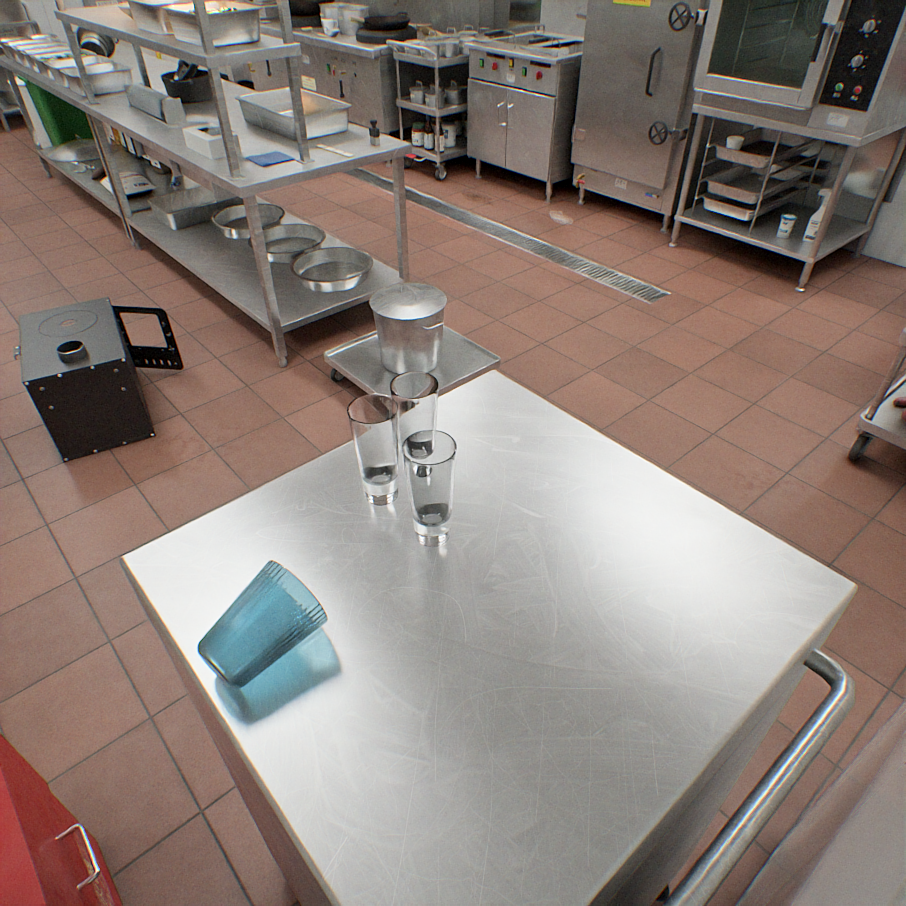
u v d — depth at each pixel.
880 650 1.801
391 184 4.784
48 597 1.971
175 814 1.499
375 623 0.702
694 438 2.510
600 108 3.902
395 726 0.614
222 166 2.555
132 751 1.611
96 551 2.108
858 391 2.733
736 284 3.491
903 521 2.168
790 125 3.086
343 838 0.542
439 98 4.530
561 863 0.526
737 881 1.385
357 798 0.565
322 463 0.901
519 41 4.509
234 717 0.623
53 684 1.752
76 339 2.419
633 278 3.562
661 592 0.728
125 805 1.515
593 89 3.883
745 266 3.658
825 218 3.164
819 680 1.735
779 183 3.529
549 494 0.849
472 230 4.096
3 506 2.270
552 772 0.580
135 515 2.230
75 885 1.064
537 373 2.864
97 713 1.688
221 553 0.779
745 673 0.652
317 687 0.645
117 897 1.327
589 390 2.761
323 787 0.573
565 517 0.818
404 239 3.011
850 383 2.778
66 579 2.023
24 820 0.992
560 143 4.191
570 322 3.201
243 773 0.690
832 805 0.903
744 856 1.421
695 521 0.810
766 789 0.623
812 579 0.740
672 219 4.196
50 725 1.665
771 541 0.784
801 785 1.532
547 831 0.544
